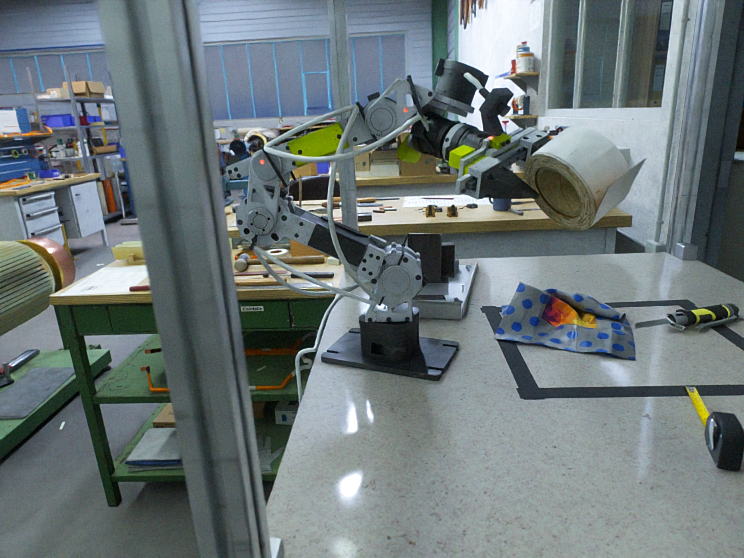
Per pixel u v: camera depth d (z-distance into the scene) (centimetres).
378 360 84.0
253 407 208.3
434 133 74.0
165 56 26.9
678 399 70.9
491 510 53.0
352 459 61.9
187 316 32.4
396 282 79.8
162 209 29.8
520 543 48.9
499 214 216.4
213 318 31.3
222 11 976.2
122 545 164.2
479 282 122.2
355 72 1004.6
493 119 69.7
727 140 174.6
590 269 127.7
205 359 32.2
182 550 161.2
